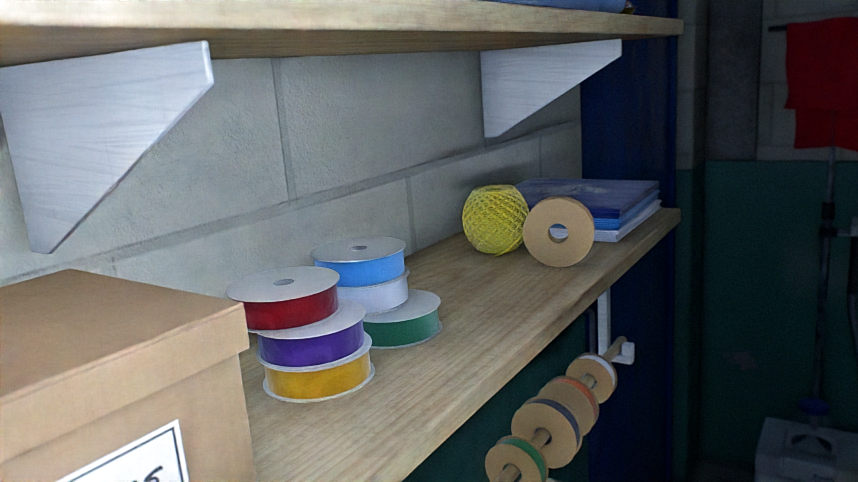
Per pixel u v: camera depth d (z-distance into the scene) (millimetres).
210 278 587
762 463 2197
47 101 403
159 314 330
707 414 2566
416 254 839
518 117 949
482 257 804
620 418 1902
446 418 446
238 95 600
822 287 2178
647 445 2184
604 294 992
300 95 665
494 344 549
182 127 553
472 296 669
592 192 921
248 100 610
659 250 2144
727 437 2546
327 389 477
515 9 490
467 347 547
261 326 480
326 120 699
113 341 299
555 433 780
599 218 832
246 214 617
